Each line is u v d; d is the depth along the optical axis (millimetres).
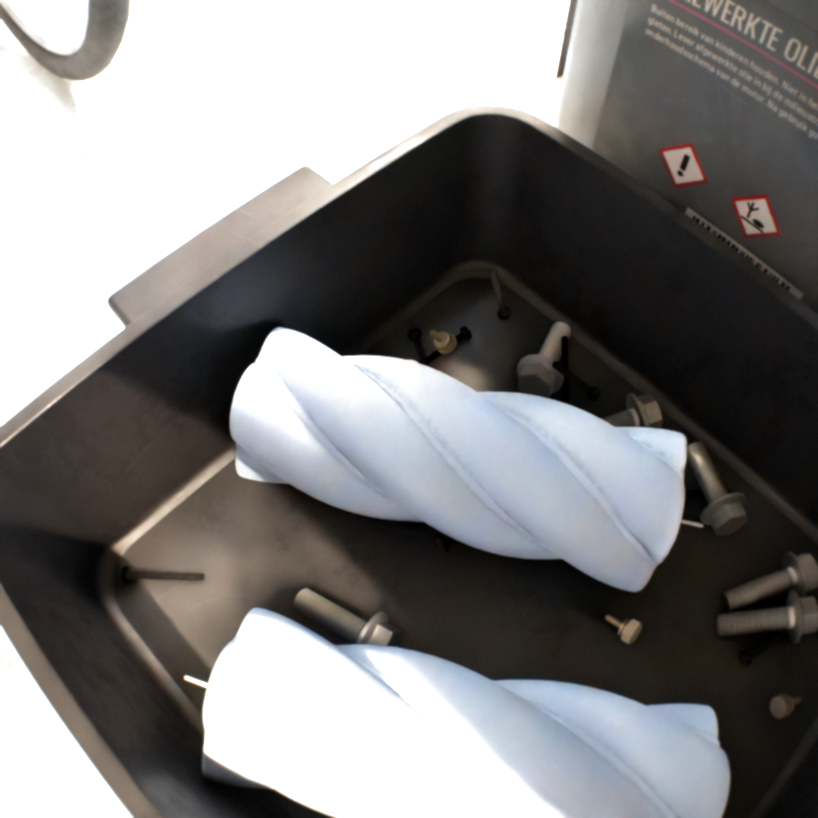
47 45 684
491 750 241
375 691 250
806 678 318
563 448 306
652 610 338
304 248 329
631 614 337
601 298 392
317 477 315
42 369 542
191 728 297
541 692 271
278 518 358
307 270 340
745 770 296
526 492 294
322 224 329
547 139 354
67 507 305
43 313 570
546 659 326
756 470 371
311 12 809
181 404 328
